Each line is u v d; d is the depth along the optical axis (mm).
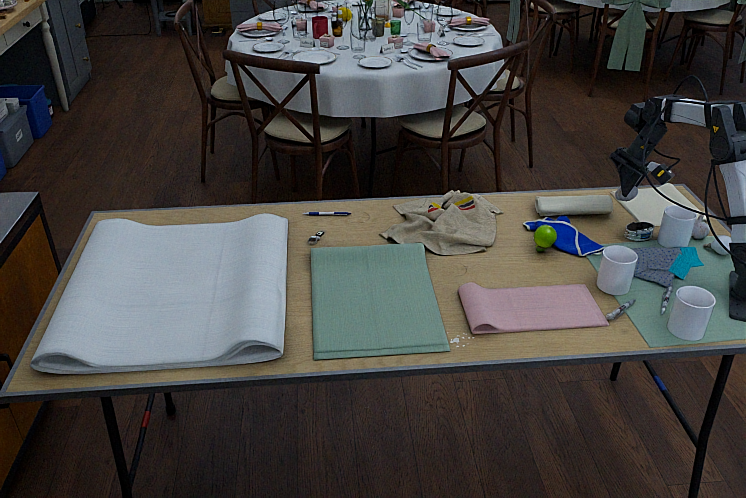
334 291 1686
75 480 2139
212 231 1916
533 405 2401
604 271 1665
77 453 2227
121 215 2010
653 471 2163
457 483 2126
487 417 2355
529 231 1931
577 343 1530
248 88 3321
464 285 1673
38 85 4391
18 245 2147
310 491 2103
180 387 1427
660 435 2286
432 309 1625
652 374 2142
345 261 1779
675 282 1723
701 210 2028
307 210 2033
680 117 1722
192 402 2416
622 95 4946
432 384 2489
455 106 3450
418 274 1744
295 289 1702
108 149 4189
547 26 3523
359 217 1998
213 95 3626
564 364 1495
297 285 1716
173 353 1482
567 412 2373
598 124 4501
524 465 2184
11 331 2084
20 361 1484
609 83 5158
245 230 1888
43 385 1422
